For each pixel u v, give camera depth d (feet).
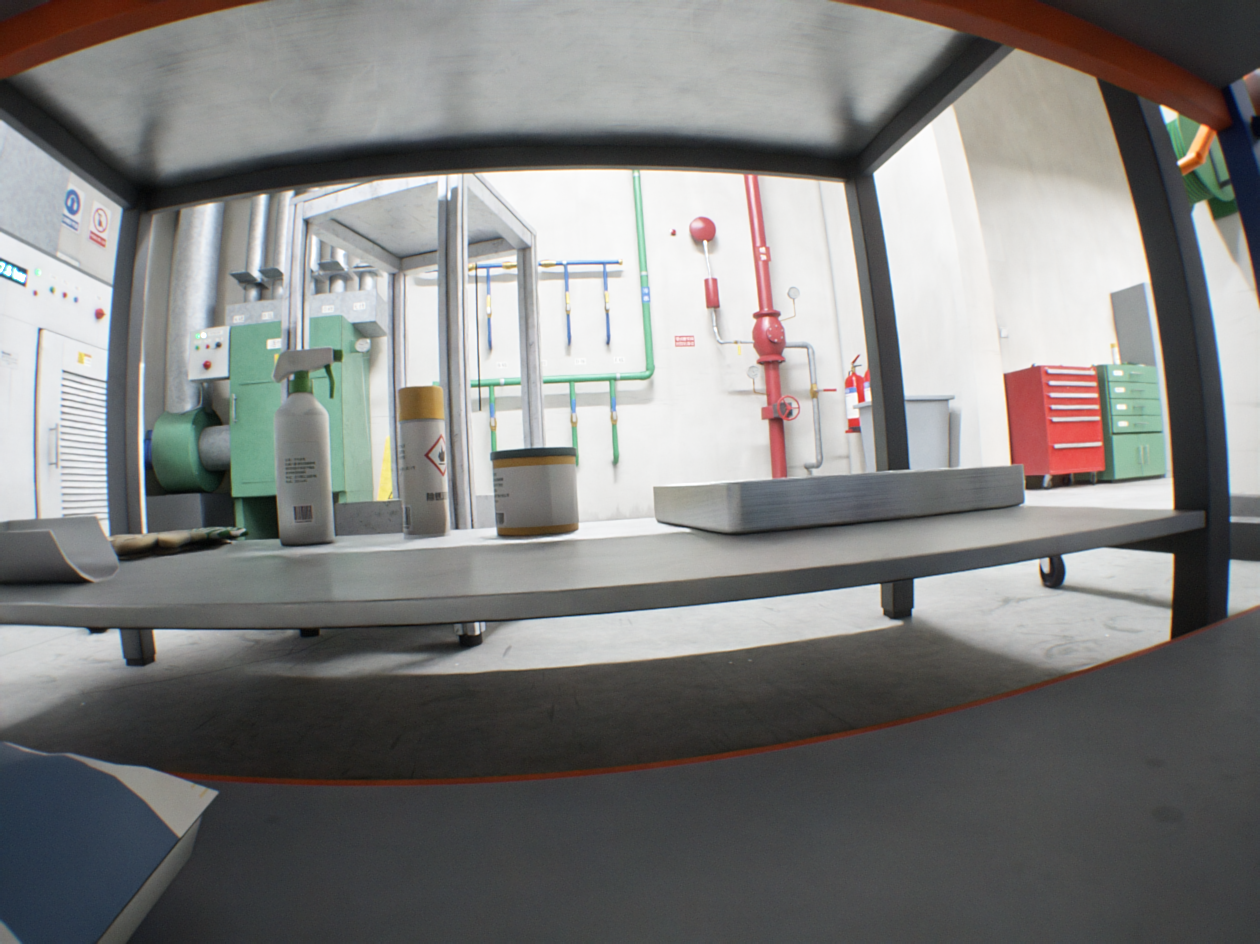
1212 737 0.662
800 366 14.553
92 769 0.432
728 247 14.389
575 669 2.874
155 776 0.485
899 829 0.671
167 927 0.471
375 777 1.722
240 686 2.575
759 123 3.001
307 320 3.735
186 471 10.870
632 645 3.264
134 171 2.612
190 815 0.489
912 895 0.536
